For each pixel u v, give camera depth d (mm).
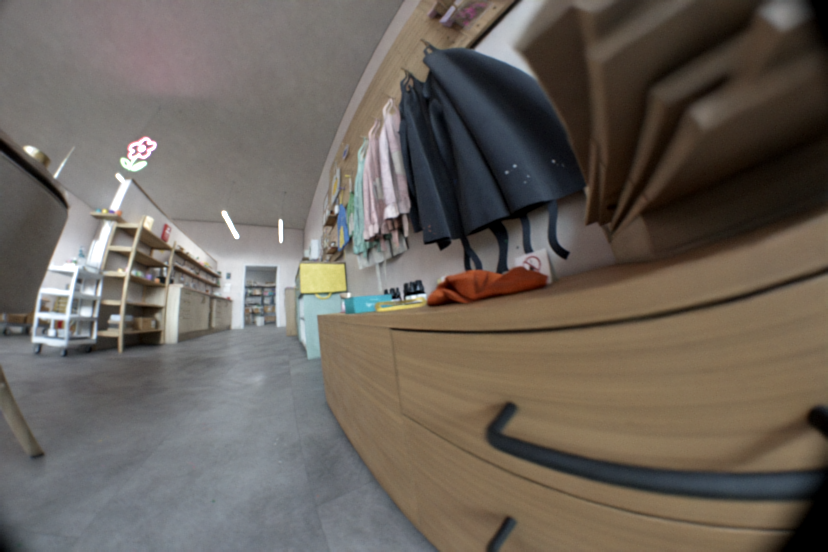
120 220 995
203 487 143
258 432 383
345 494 211
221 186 3307
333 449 351
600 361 58
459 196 538
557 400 71
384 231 926
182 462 177
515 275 204
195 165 2514
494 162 413
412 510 151
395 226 873
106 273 766
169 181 2553
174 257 2214
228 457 250
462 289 235
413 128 672
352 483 241
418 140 654
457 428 126
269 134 2520
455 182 557
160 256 1818
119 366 509
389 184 801
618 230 158
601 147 75
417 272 848
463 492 102
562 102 70
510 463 80
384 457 227
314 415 522
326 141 2981
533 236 427
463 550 72
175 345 1458
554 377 76
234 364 1074
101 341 659
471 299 217
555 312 83
